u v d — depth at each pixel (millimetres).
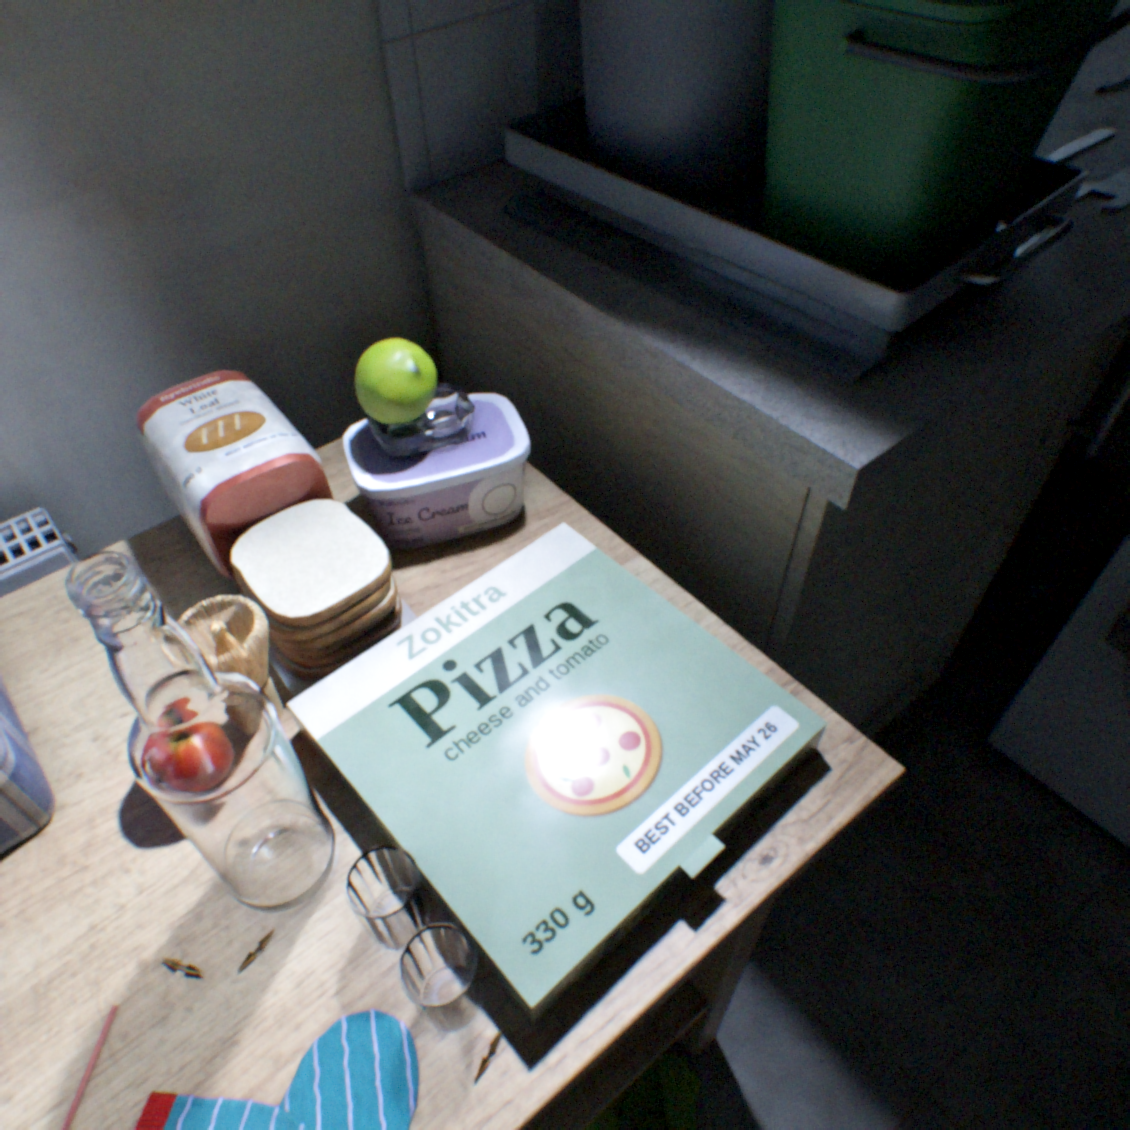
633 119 754
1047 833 1364
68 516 900
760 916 814
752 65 706
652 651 644
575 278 789
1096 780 1304
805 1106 1129
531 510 803
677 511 826
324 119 829
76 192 734
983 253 662
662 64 708
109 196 751
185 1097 491
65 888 575
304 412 1009
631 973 527
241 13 735
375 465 726
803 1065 1160
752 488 720
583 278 789
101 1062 506
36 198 719
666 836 547
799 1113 1124
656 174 780
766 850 576
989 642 1601
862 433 629
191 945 548
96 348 819
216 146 782
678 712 608
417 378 677
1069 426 956
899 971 1235
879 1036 1181
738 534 767
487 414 768
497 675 634
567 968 496
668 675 629
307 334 952
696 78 709
